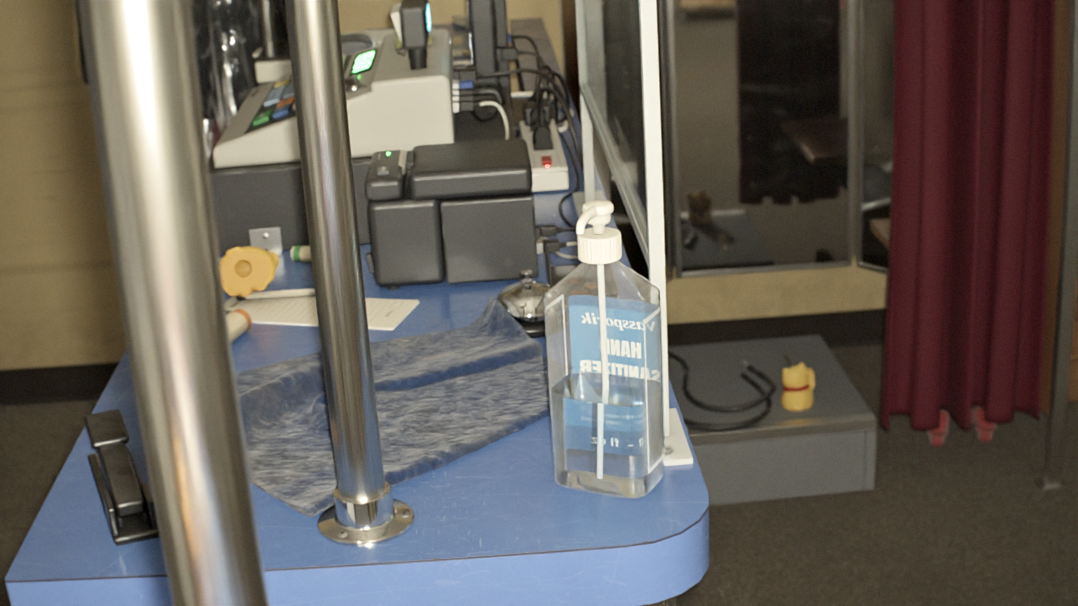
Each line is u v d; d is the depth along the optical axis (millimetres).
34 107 3551
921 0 2743
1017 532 2908
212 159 1922
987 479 3135
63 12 3476
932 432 3292
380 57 2009
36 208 3639
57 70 3523
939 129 2759
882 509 3044
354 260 1103
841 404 3148
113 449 1244
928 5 2674
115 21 474
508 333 1539
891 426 3420
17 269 3691
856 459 3098
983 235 2943
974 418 3313
